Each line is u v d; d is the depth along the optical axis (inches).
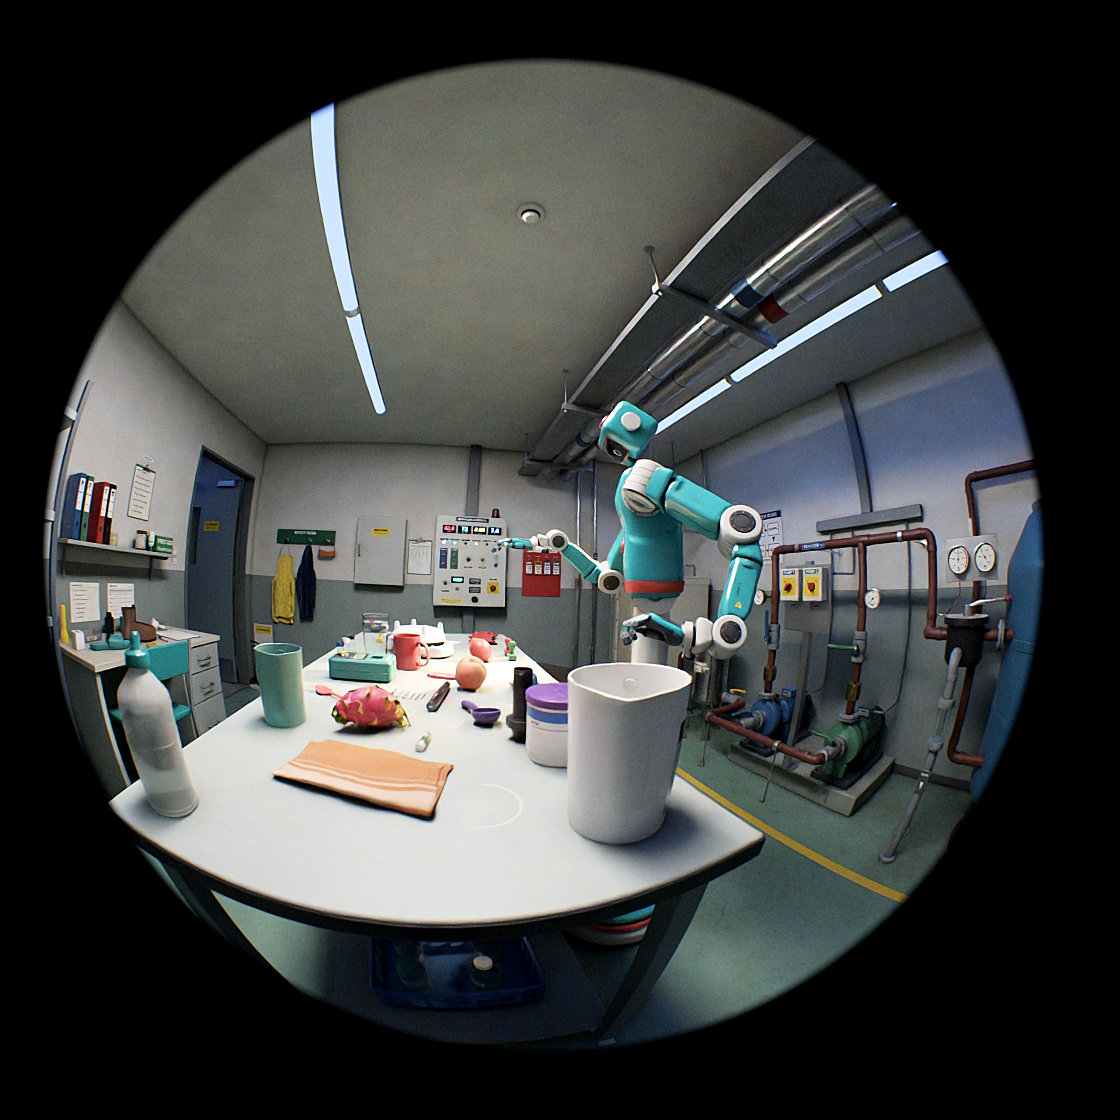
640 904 7.53
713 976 14.05
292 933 15.29
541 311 58.36
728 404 87.99
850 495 65.75
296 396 80.94
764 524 96.85
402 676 34.15
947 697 21.29
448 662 42.62
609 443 33.82
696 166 21.29
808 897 21.35
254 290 36.72
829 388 66.17
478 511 133.39
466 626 126.81
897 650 49.69
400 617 123.30
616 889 7.83
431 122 15.53
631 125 16.66
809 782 47.36
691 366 60.53
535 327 63.60
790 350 57.04
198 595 93.27
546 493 140.80
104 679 25.76
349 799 11.76
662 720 10.70
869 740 45.82
